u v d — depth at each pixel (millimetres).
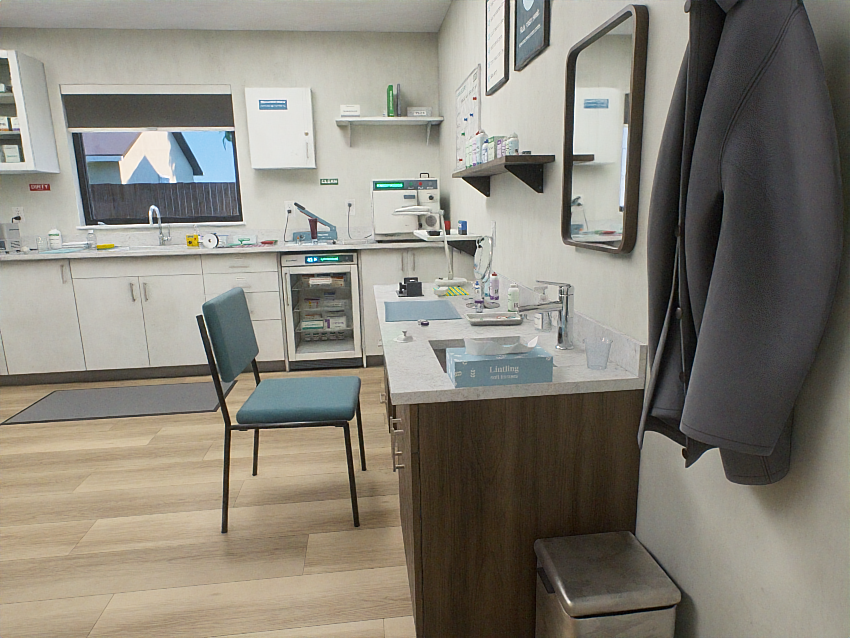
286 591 1697
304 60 4074
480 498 1299
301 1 3459
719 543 1040
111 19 3703
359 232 4358
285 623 1566
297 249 3722
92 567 1833
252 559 1855
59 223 4104
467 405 1247
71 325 3688
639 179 1268
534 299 2033
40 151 3787
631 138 1246
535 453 1292
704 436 802
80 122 4005
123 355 3769
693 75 770
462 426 1256
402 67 4165
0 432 2985
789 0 690
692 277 821
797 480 843
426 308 2184
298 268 3798
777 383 757
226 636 1524
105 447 2764
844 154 735
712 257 806
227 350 1924
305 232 4122
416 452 1263
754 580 949
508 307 2018
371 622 1562
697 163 780
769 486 903
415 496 1279
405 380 1301
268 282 3784
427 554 1313
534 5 1899
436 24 3963
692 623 1142
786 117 727
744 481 853
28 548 1945
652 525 1288
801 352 745
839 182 664
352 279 3858
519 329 1795
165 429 2973
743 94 752
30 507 2216
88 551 1920
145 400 3420
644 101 1235
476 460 1277
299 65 4077
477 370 1237
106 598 1684
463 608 1355
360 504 2181
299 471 2465
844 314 746
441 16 3796
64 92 3936
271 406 1992
